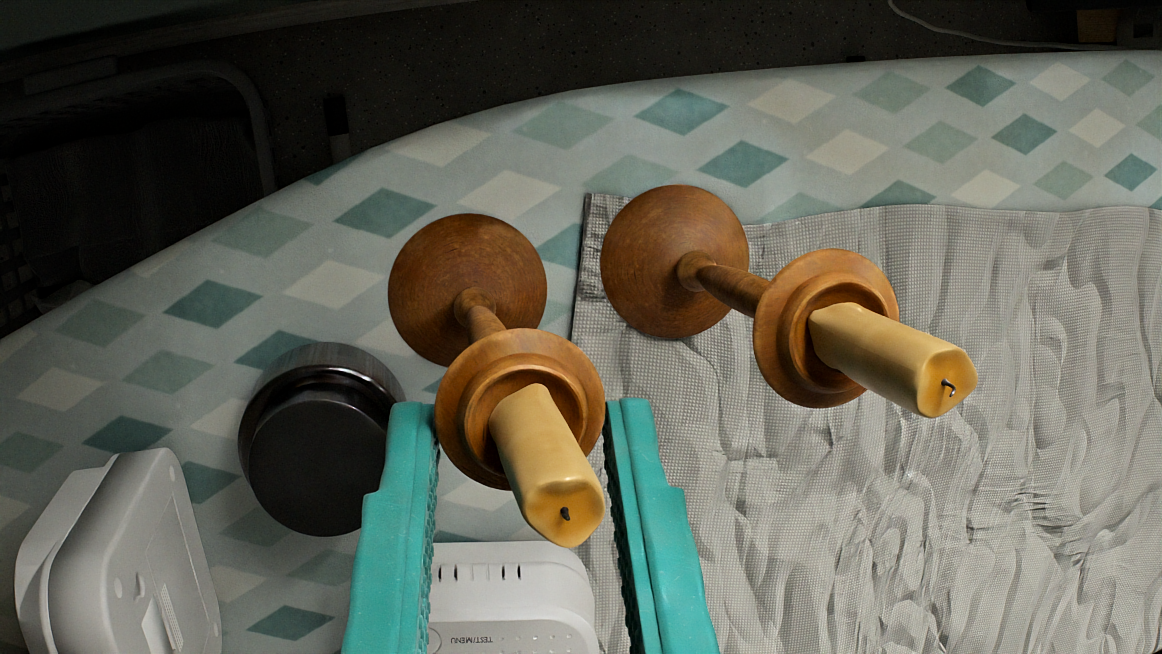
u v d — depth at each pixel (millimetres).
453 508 368
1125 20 1214
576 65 1226
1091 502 442
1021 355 409
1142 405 435
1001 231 391
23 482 329
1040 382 415
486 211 344
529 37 1205
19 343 318
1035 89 381
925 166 378
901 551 419
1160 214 410
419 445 216
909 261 384
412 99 1192
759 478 393
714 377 377
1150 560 465
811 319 221
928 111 372
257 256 330
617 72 1240
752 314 270
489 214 345
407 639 168
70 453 331
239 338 336
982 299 397
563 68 1224
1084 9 1212
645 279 348
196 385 336
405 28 1169
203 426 340
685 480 385
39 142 1093
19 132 1032
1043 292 404
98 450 333
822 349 218
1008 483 425
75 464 332
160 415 335
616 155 350
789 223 368
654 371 371
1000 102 379
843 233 374
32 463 328
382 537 189
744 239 362
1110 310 416
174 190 1069
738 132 357
